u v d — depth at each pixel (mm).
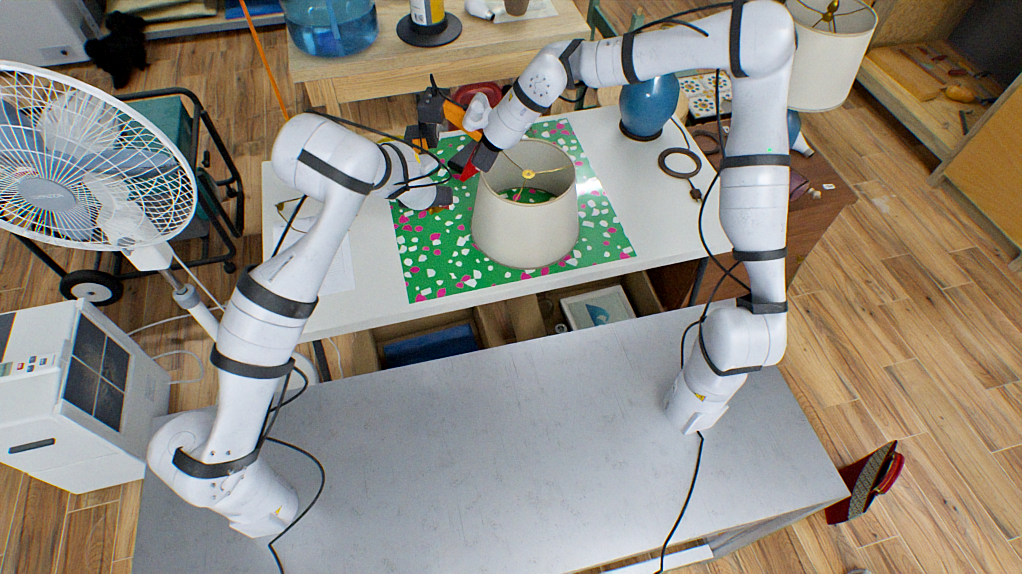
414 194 1028
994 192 2228
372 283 1262
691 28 729
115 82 2798
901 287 2189
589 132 1576
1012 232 2193
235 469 690
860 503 1530
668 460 1004
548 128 1582
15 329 1431
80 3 2798
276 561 895
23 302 2091
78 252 2232
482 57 1646
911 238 2336
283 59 3018
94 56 2676
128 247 1128
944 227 2375
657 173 1483
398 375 1094
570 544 920
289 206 1396
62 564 1582
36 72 820
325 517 939
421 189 1036
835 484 983
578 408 1059
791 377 1955
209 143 2618
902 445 1818
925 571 1602
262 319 633
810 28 1271
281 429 1027
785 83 766
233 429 664
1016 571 1606
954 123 2464
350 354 1983
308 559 902
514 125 970
